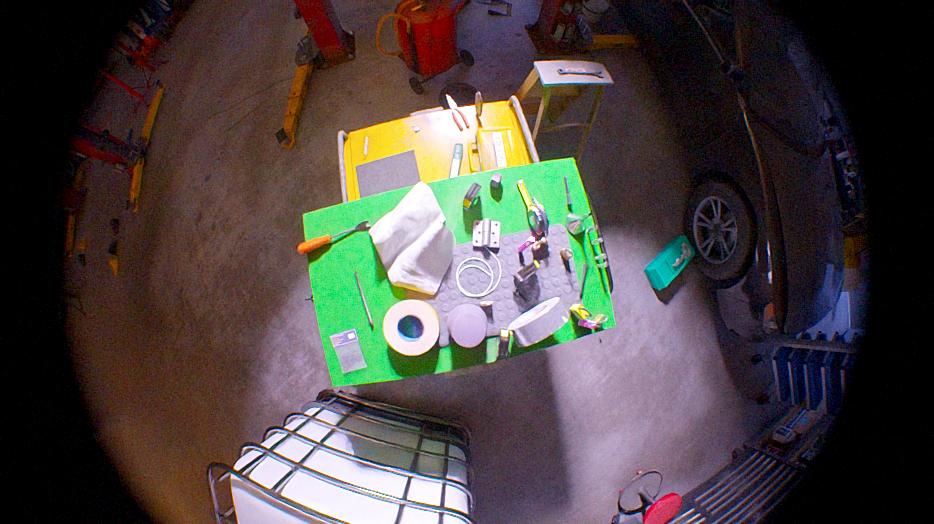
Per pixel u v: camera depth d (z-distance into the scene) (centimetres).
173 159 199.9
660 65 169.8
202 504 151.2
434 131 117.7
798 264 99.3
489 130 109.7
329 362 77.8
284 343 180.0
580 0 151.9
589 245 82.5
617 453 170.1
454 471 115.1
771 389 166.7
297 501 66.2
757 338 125.4
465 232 82.7
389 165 115.4
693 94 143.2
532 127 200.4
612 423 173.8
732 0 82.7
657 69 175.6
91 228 190.5
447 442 140.9
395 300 80.3
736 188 132.1
